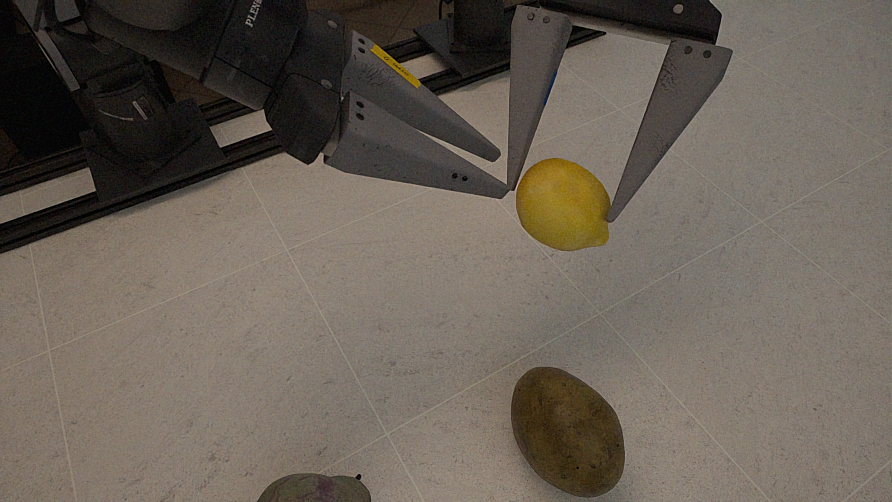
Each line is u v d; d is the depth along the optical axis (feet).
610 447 1.230
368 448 1.424
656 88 1.149
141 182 1.893
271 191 1.989
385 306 1.689
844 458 1.410
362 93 1.112
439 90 2.317
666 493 1.358
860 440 1.439
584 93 2.348
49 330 1.636
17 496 1.351
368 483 1.371
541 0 1.229
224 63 0.882
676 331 1.637
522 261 1.796
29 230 1.803
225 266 1.782
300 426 1.459
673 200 1.965
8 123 4.923
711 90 1.129
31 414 1.478
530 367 1.565
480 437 1.442
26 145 5.123
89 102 1.763
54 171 2.010
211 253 1.814
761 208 1.942
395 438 1.440
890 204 1.955
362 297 1.709
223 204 1.949
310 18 1.024
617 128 2.207
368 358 1.581
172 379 1.540
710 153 2.117
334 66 0.967
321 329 1.639
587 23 1.220
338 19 1.091
